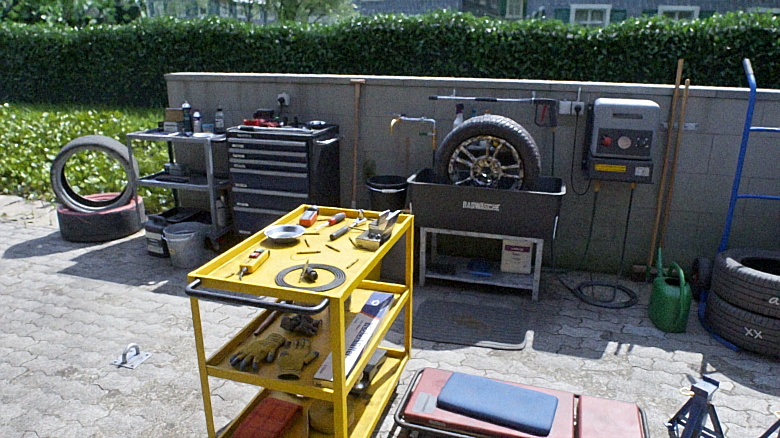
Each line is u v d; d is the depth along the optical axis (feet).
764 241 10.891
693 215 11.154
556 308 10.401
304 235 6.787
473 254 12.827
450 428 6.711
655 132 10.066
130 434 6.893
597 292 11.083
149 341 9.107
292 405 6.633
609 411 6.796
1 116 29.211
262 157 11.807
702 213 11.091
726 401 7.611
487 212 10.341
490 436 6.569
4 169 19.820
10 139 22.398
